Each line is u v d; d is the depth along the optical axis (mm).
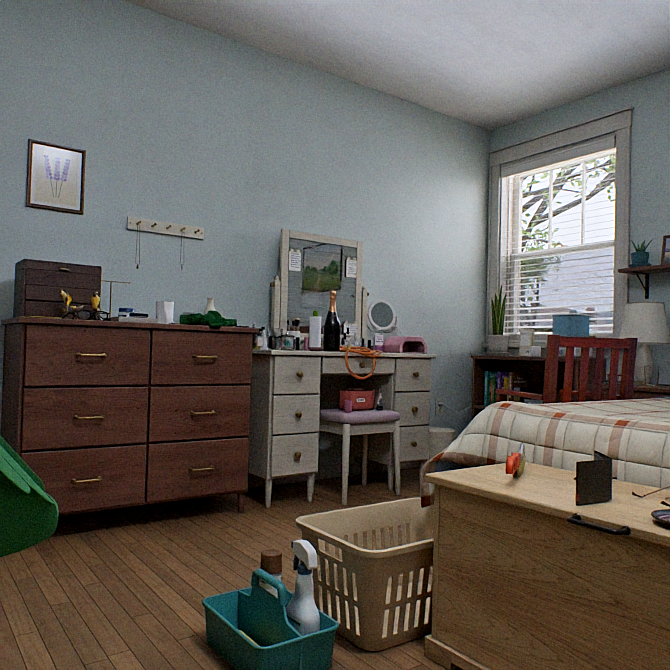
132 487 2490
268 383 2924
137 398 2504
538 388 4086
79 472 2370
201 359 2669
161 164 3056
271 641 1498
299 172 3538
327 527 1841
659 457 1487
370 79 3733
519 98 3951
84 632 1609
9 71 2659
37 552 2215
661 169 3493
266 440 2919
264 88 3405
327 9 2980
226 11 3022
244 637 1383
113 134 2919
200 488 2663
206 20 3110
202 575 2033
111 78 2914
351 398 3166
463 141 4357
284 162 3479
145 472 2540
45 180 2735
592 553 1187
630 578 1125
